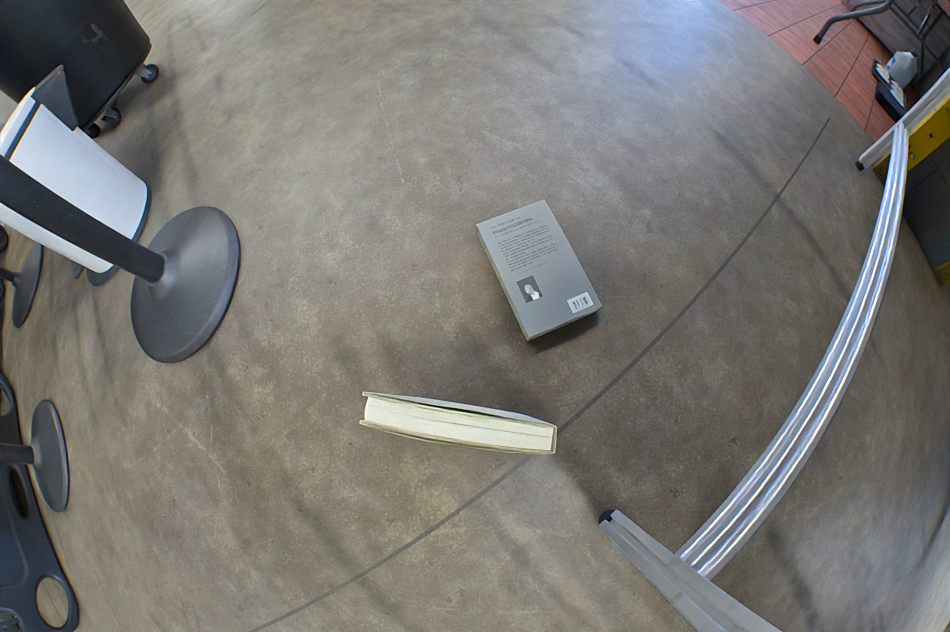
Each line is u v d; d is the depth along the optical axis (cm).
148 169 63.2
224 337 50.3
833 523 36.4
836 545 34.9
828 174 54.8
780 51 67.9
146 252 42.6
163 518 42.0
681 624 35.5
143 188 57.9
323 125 60.7
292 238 54.2
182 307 47.9
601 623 37.0
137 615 34.8
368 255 52.6
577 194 53.9
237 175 59.0
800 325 46.6
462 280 50.9
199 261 49.9
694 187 53.9
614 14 68.8
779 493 21.9
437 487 43.7
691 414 44.4
